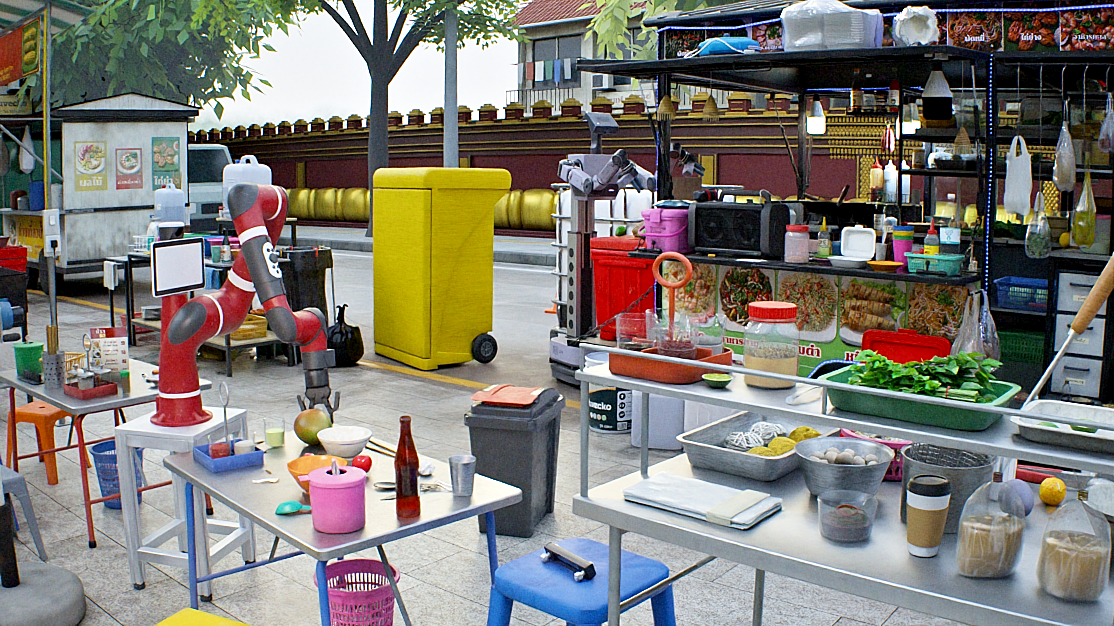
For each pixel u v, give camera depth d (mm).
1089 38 3423
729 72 5373
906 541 1360
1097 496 1326
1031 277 5170
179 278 2892
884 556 1308
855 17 3709
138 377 3612
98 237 10072
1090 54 3431
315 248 6857
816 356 4436
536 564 2122
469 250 6568
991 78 3719
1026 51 3612
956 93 5329
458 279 6542
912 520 1295
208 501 3622
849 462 1494
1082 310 1343
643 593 1673
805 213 6079
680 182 5514
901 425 1209
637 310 5280
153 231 7147
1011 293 4813
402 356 6668
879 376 1256
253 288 3024
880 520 1452
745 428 1935
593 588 1995
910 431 1186
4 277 4669
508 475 3450
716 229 4515
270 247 2782
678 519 1480
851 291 4282
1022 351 4789
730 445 1819
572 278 6100
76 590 2644
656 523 1479
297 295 6584
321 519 2059
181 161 10773
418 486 2178
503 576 2055
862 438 1648
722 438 1867
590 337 5589
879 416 1253
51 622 2492
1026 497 1396
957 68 5322
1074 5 3445
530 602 1996
